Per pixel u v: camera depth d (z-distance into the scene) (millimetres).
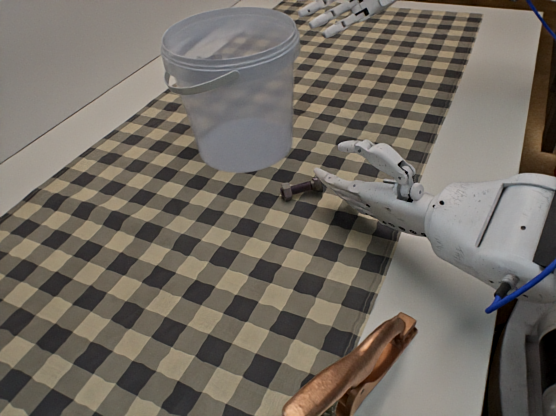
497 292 366
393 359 451
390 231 591
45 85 814
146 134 808
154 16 1019
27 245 618
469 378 440
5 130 766
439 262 548
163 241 603
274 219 623
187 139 786
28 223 651
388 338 425
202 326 503
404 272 541
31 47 774
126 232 621
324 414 375
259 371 459
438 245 444
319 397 352
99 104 904
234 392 445
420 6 1183
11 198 698
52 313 530
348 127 779
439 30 1058
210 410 433
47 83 817
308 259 565
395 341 469
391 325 431
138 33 987
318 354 469
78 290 553
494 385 930
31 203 685
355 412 423
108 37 917
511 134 734
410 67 929
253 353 474
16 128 783
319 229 603
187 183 695
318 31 1103
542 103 2239
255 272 555
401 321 455
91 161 757
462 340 470
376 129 770
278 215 628
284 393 440
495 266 384
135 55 994
